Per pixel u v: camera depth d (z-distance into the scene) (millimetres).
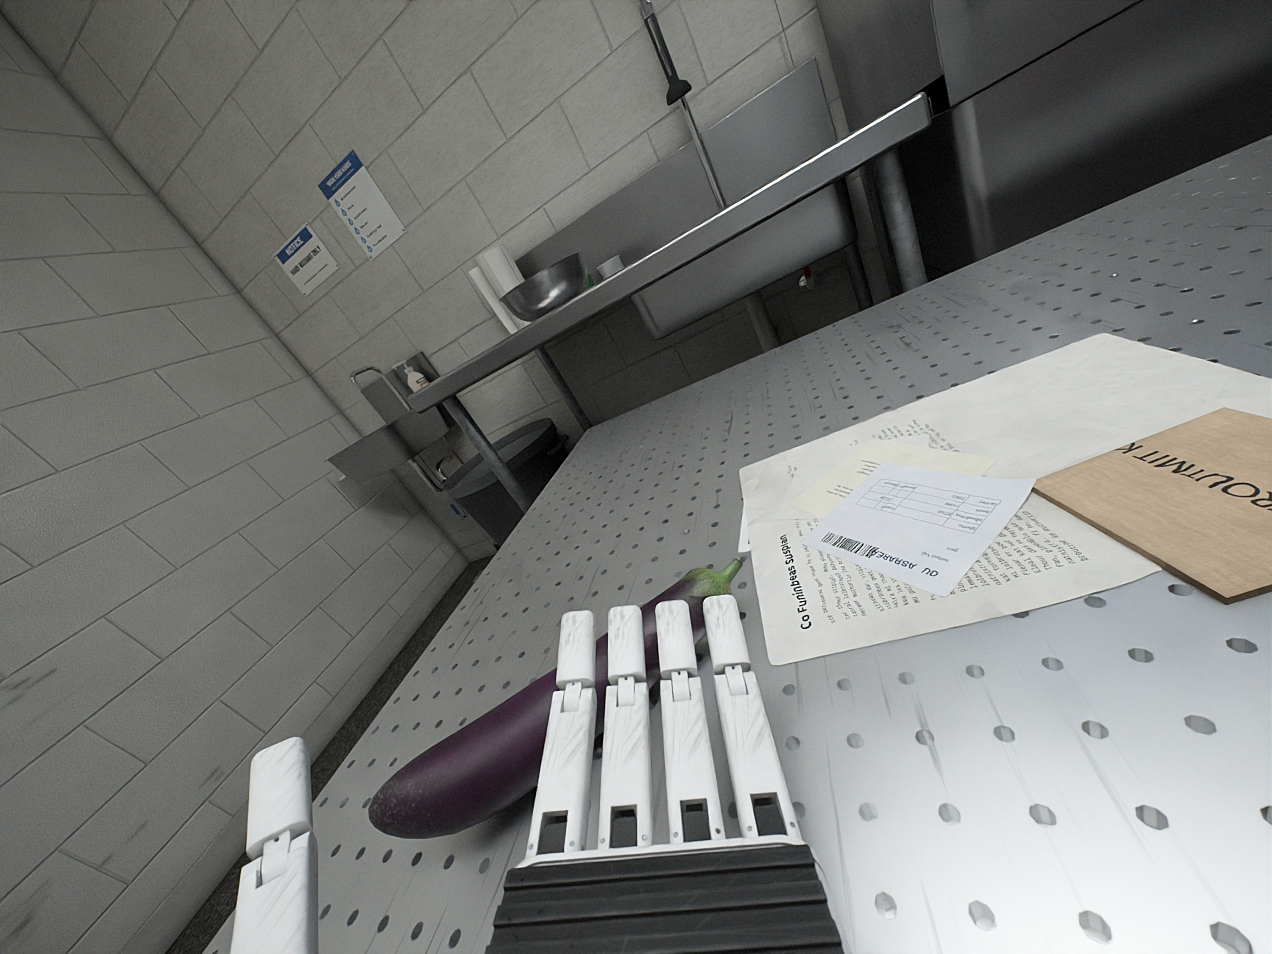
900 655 197
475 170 1462
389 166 1509
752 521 332
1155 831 123
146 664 1331
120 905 1160
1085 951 112
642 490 476
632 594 330
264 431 1809
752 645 240
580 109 1319
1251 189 383
